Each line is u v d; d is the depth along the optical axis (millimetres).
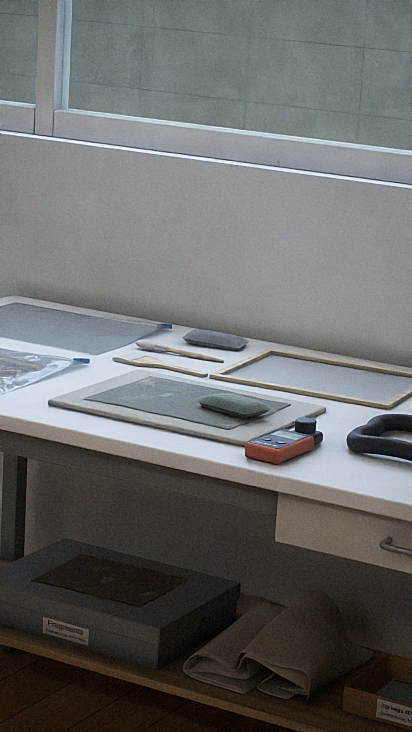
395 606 3856
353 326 3788
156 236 3984
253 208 3854
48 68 4092
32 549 4304
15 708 3953
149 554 4142
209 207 3906
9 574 3855
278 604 3844
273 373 3600
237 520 4011
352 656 3715
